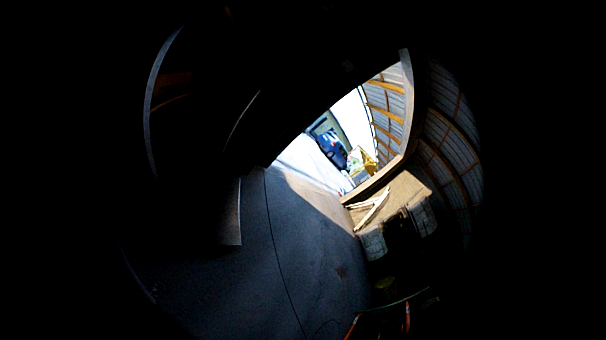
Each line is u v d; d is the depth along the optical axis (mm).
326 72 372
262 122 588
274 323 181
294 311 325
